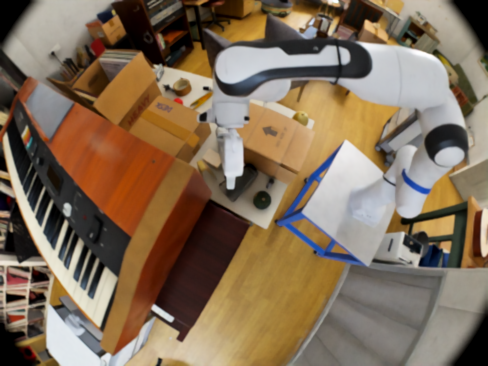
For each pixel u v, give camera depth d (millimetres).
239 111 385
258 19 2335
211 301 1291
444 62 1767
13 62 406
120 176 259
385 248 1060
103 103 581
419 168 344
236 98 373
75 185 266
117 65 651
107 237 248
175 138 700
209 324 1231
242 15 2206
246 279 1344
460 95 1462
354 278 1133
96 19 965
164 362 1087
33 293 961
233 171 364
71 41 885
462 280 290
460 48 1290
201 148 833
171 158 266
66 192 270
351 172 818
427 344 280
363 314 803
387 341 494
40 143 304
